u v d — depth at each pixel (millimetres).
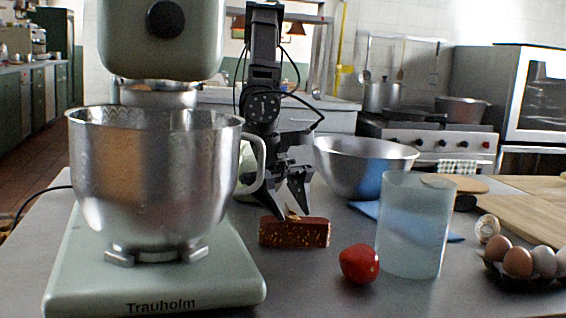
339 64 3173
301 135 757
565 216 1048
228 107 2548
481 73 3085
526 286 724
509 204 1110
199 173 549
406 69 3354
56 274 561
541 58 2774
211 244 679
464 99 3051
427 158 2776
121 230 556
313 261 754
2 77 4293
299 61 9476
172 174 532
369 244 844
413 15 3265
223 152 572
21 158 4644
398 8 3228
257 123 770
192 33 527
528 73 2787
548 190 1351
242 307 602
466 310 640
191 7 519
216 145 558
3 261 668
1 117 4315
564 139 2960
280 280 682
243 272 601
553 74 2830
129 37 508
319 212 995
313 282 684
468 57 3221
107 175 529
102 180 533
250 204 1010
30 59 5564
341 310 615
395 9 3225
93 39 2836
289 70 9472
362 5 3165
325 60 2845
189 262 612
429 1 3266
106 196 536
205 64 544
